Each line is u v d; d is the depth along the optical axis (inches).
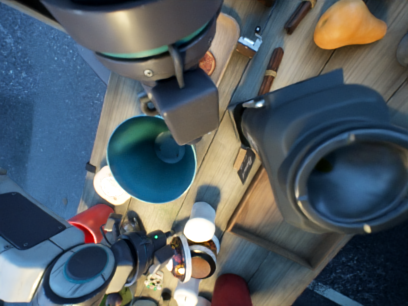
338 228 2.05
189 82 3.24
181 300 18.60
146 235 10.49
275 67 13.14
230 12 13.06
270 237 17.93
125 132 13.14
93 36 2.14
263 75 13.97
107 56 2.65
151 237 10.95
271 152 2.37
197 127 3.80
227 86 14.53
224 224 18.43
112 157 12.86
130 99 15.83
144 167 15.63
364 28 10.92
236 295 17.65
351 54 12.95
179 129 3.55
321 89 2.25
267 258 19.00
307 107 2.07
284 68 13.66
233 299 17.24
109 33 2.06
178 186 14.24
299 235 17.45
